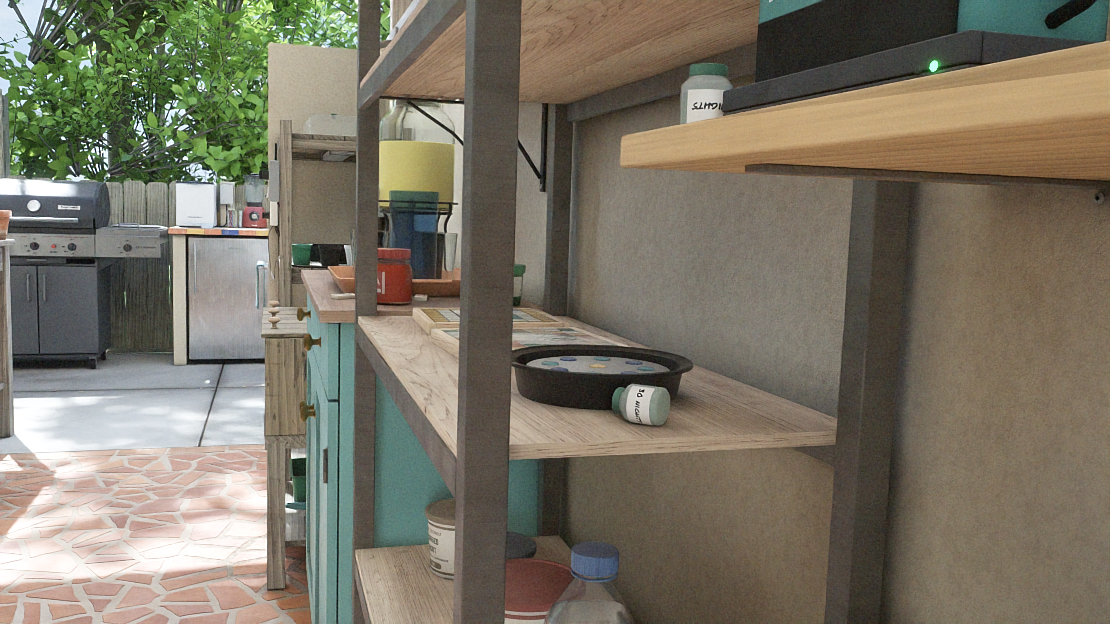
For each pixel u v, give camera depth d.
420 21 0.839
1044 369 0.615
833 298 0.846
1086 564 0.583
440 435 0.751
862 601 0.755
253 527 3.104
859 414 0.736
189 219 6.228
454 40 0.982
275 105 4.037
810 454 0.839
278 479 2.579
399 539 1.636
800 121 0.384
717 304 1.066
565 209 1.547
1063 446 0.600
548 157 1.715
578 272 1.547
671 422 0.778
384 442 1.609
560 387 0.821
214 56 8.574
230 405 4.965
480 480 0.651
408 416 0.911
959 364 0.691
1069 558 0.596
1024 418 0.631
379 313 1.567
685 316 1.148
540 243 1.766
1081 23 0.365
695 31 0.894
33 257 5.665
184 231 6.008
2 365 4.123
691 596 1.131
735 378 1.024
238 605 2.498
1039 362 0.619
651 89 1.189
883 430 0.742
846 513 0.752
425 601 1.317
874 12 0.408
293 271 3.294
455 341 1.097
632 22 0.862
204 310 6.117
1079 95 0.251
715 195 1.071
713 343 1.075
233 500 3.384
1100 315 0.574
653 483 1.244
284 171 3.209
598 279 1.453
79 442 4.115
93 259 6.192
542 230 1.753
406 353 1.104
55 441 4.119
